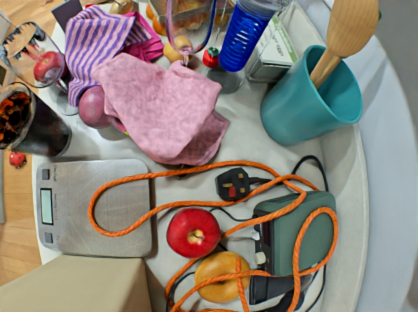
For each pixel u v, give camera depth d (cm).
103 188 28.1
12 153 116.7
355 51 8.5
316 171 30.0
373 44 13.8
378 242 14.9
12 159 115.9
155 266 27.9
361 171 20.0
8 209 119.1
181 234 23.0
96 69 24.8
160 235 29.0
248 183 27.8
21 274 107.2
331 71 19.8
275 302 25.0
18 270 107.9
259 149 31.3
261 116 31.7
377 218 16.3
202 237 22.2
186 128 26.2
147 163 31.4
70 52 29.3
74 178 29.3
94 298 14.8
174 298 26.5
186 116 26.9
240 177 26.4
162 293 26.7
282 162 30.7
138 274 22.3
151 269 27.8
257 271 22.0
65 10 29.2
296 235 20.2
